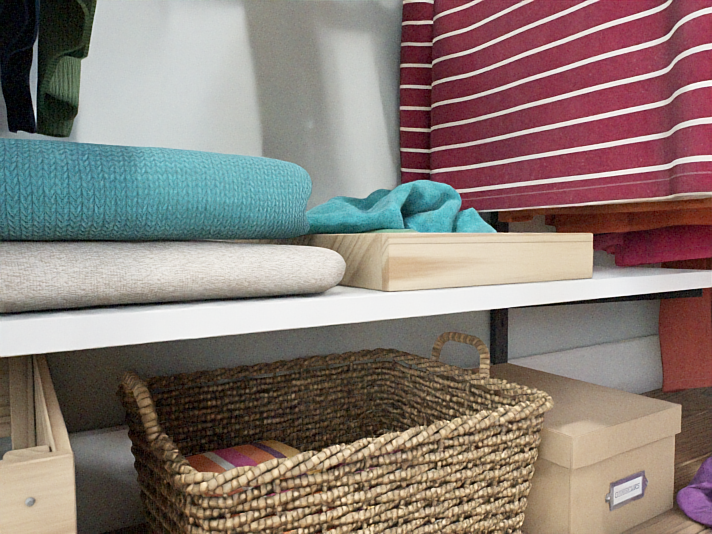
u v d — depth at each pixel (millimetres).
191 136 702
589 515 606
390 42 855
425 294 430
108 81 649
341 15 808
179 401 629
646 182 540
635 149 547
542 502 621
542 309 1058
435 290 438
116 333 314
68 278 307
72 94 510
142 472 530
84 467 636
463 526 493
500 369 884
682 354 1046
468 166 734
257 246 387
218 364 730
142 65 668
